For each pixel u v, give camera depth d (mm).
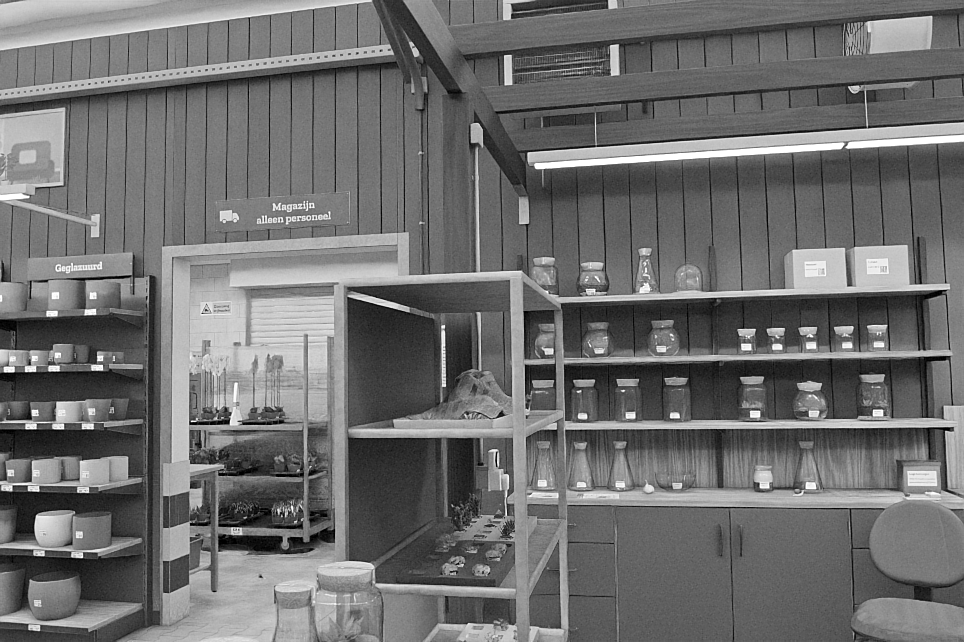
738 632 3663
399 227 4619
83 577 4848
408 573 1847
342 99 4745
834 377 4072
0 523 4595
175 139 4967
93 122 5103
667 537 3758
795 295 3886
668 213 4302
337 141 4734
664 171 4321
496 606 4360
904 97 4092
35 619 4417
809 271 3861
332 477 7312
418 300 2226
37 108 5203
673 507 3761
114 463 4624
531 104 3460
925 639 2848
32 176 5168
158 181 4973
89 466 4439
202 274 11311
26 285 4836
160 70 5023
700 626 3700
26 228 5159
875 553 3331
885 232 4065
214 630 4673
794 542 3638
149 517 4794
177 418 4920
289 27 4851
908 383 3997
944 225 4008
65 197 5110
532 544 2285
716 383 4158
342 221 4689
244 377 7784
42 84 5207
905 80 3164
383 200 4650
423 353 2574
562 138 4072
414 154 4627
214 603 5243
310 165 4761
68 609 4441
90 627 4284
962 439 3905
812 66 3223
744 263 4203
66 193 5111
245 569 6181
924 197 4037
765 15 2652
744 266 4202
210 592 5517
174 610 4807
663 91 3344
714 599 3695
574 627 3820
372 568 1591
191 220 4906
